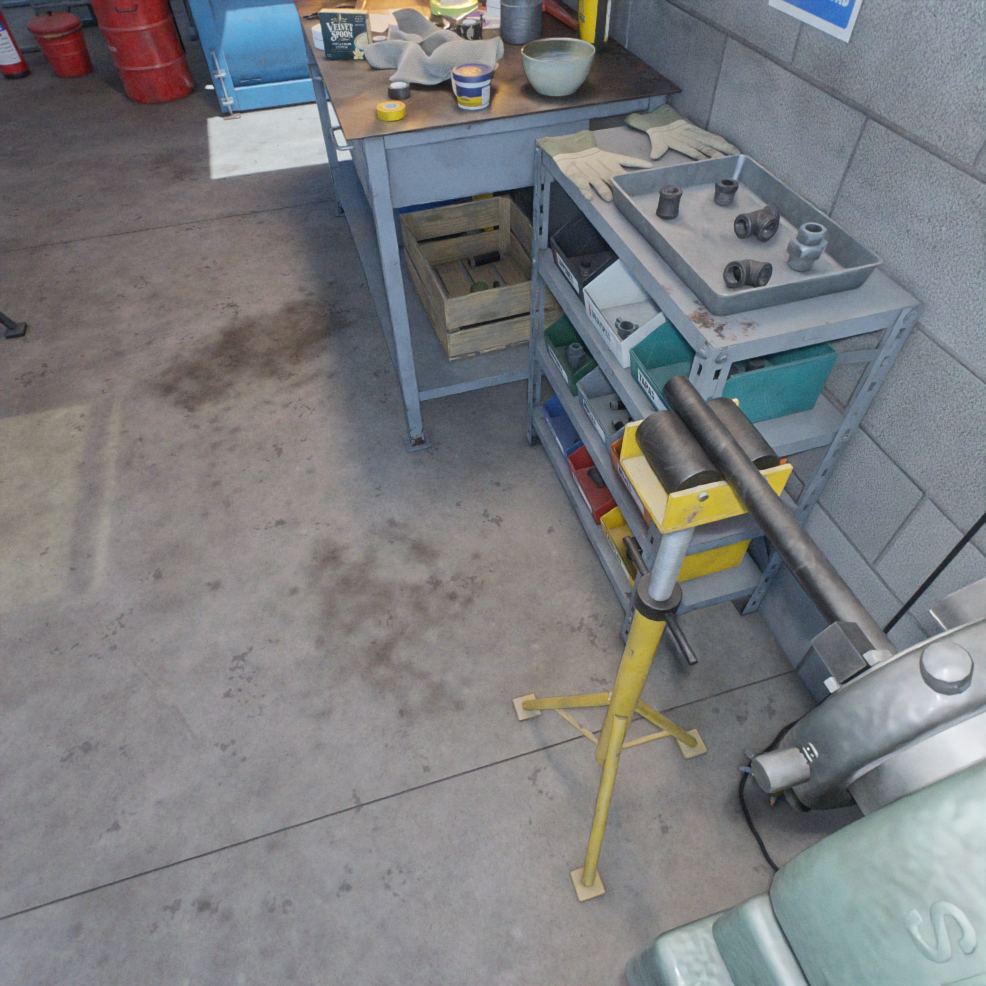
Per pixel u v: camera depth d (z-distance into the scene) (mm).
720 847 1253
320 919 1195
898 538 1092
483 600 1615
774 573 1451
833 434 1119
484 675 1489
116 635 1580
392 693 1467
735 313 929
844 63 981
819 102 1042
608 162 1231
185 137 3472
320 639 1558
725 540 1285
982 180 828
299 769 1366
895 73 905
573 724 1280
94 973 1154
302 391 2137
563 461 1743
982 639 342
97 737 1422
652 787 1325
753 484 554
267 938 1179
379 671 1502
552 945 1161
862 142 981
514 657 1515
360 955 1159
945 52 833
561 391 1560
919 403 991
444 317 1801
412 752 1382
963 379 912
